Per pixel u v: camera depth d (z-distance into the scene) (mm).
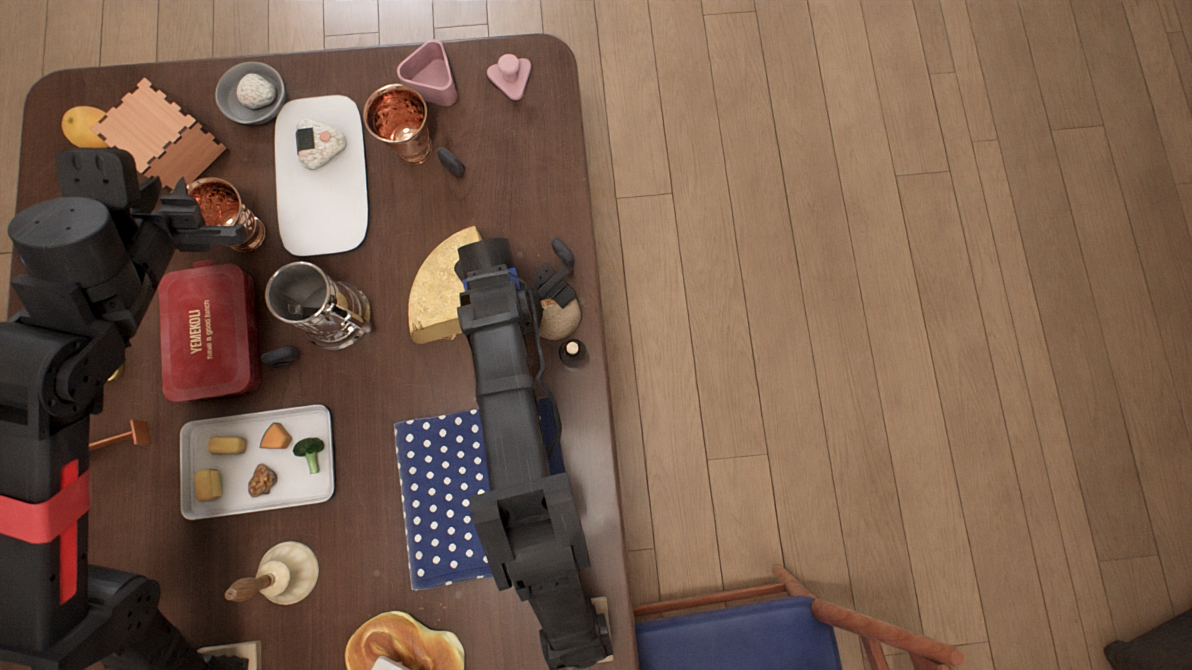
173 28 1968
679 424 1762
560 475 590
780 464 1746
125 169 555
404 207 1079
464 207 1081
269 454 993
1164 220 1905
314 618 951
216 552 967
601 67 1977
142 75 1118
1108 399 1797
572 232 1076
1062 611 1684
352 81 1123
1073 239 1888
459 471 991
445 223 1075
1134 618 1685
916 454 1758
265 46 1963
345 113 1097
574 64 1139
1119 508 1739
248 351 980
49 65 1936
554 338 997
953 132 1949
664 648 1210
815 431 1765
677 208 1885
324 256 1060
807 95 1964
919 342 1819
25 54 1942
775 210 1889
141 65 1121
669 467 1739
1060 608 1686
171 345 974
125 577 625
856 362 1805
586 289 1057
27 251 488
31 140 1090
